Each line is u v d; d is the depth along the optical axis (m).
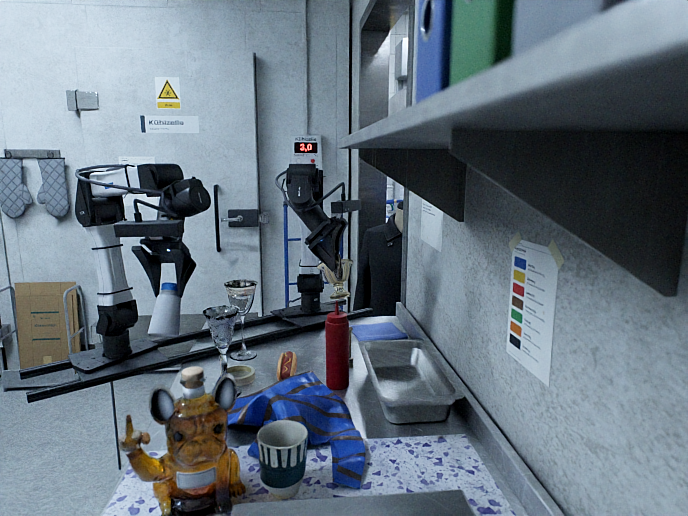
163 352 3.159
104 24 2.832
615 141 0.440
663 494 0.502
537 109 0.264
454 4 0.313
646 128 0.406
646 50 0.138
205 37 2.901
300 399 0.950
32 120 2.893
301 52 2.973
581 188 0.445
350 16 3.073
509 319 0.855
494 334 0.923
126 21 2.841
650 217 0.458
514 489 0.764
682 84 0.179
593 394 0.618
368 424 0.967
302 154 3.033
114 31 2.844
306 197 1.105
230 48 2.927
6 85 2.842
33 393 1.047
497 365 0.912
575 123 0.357
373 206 2.783
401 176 1.039
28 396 1.041
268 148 3.065
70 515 1.924
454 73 0.315
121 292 1.173
